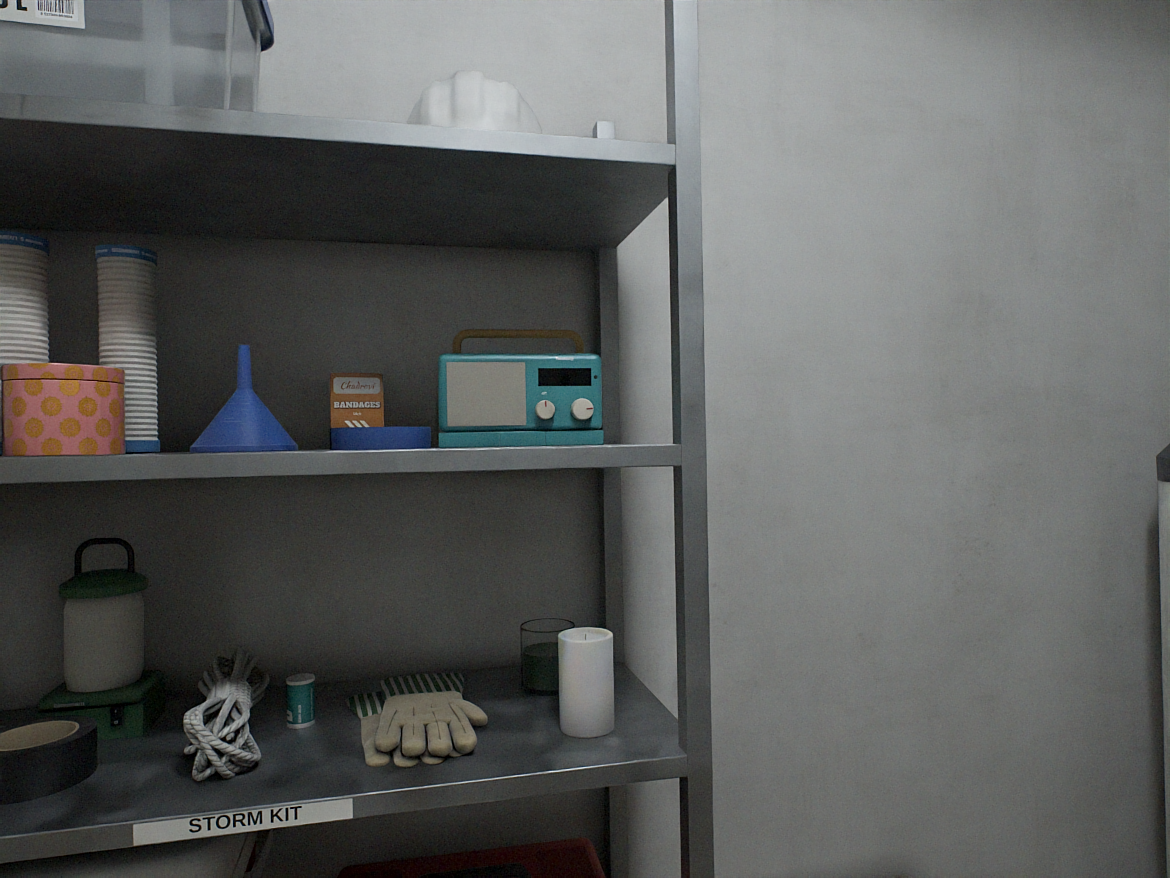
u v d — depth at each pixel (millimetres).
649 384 1238
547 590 1195
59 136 724
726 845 1260
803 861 1292
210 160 792
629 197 936
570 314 1209
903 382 1347
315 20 1124
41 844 684
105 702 899
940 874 1353
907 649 1343
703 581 830
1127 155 1466
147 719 924
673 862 1238
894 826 1333
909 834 1340
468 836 1163
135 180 846
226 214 975
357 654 1128
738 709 1267
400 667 1142
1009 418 1397
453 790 768
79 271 1049
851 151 1328
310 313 1118
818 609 1303
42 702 882
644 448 819
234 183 861
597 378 994
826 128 1317
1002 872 1383
